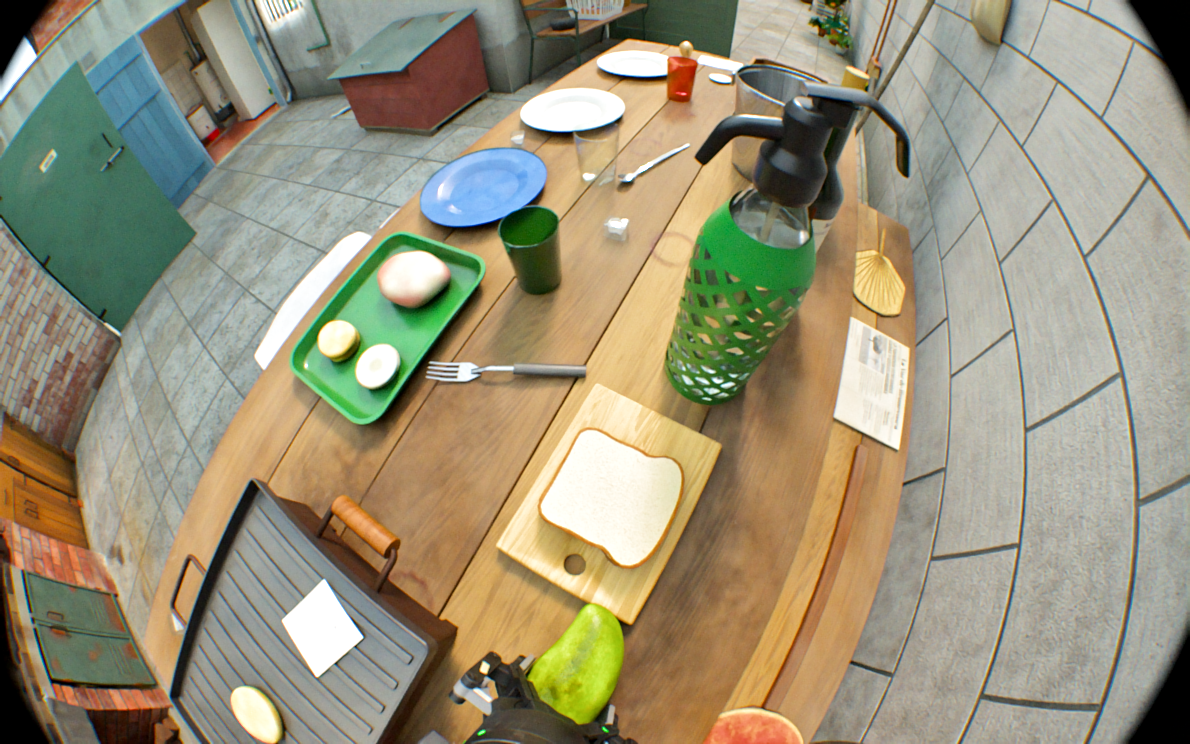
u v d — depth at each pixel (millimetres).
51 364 891
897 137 151
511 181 601
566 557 344
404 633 227
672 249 518
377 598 233
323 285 806
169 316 1599
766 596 319
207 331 1485
